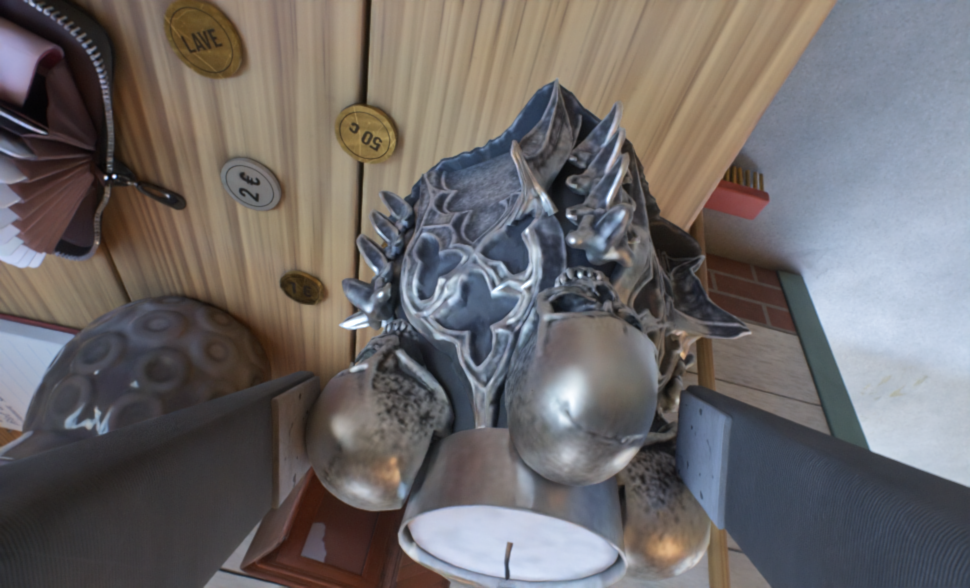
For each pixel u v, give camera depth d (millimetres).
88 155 223
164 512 55
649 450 102
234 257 268
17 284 318
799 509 61
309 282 267
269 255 262
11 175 188
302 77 191
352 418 87
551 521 82
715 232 1263
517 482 78
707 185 196
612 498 86
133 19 186
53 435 230
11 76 185
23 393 398
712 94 172
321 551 322
